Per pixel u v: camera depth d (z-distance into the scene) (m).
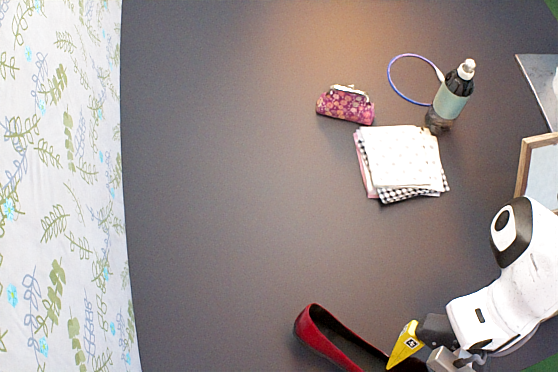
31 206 0.478
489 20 1.083
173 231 0.876
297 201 0.896
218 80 1.004
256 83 0.999
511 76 1.011
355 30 1.056
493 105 0.978
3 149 0.423
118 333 0.704
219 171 0.921
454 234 0.865
